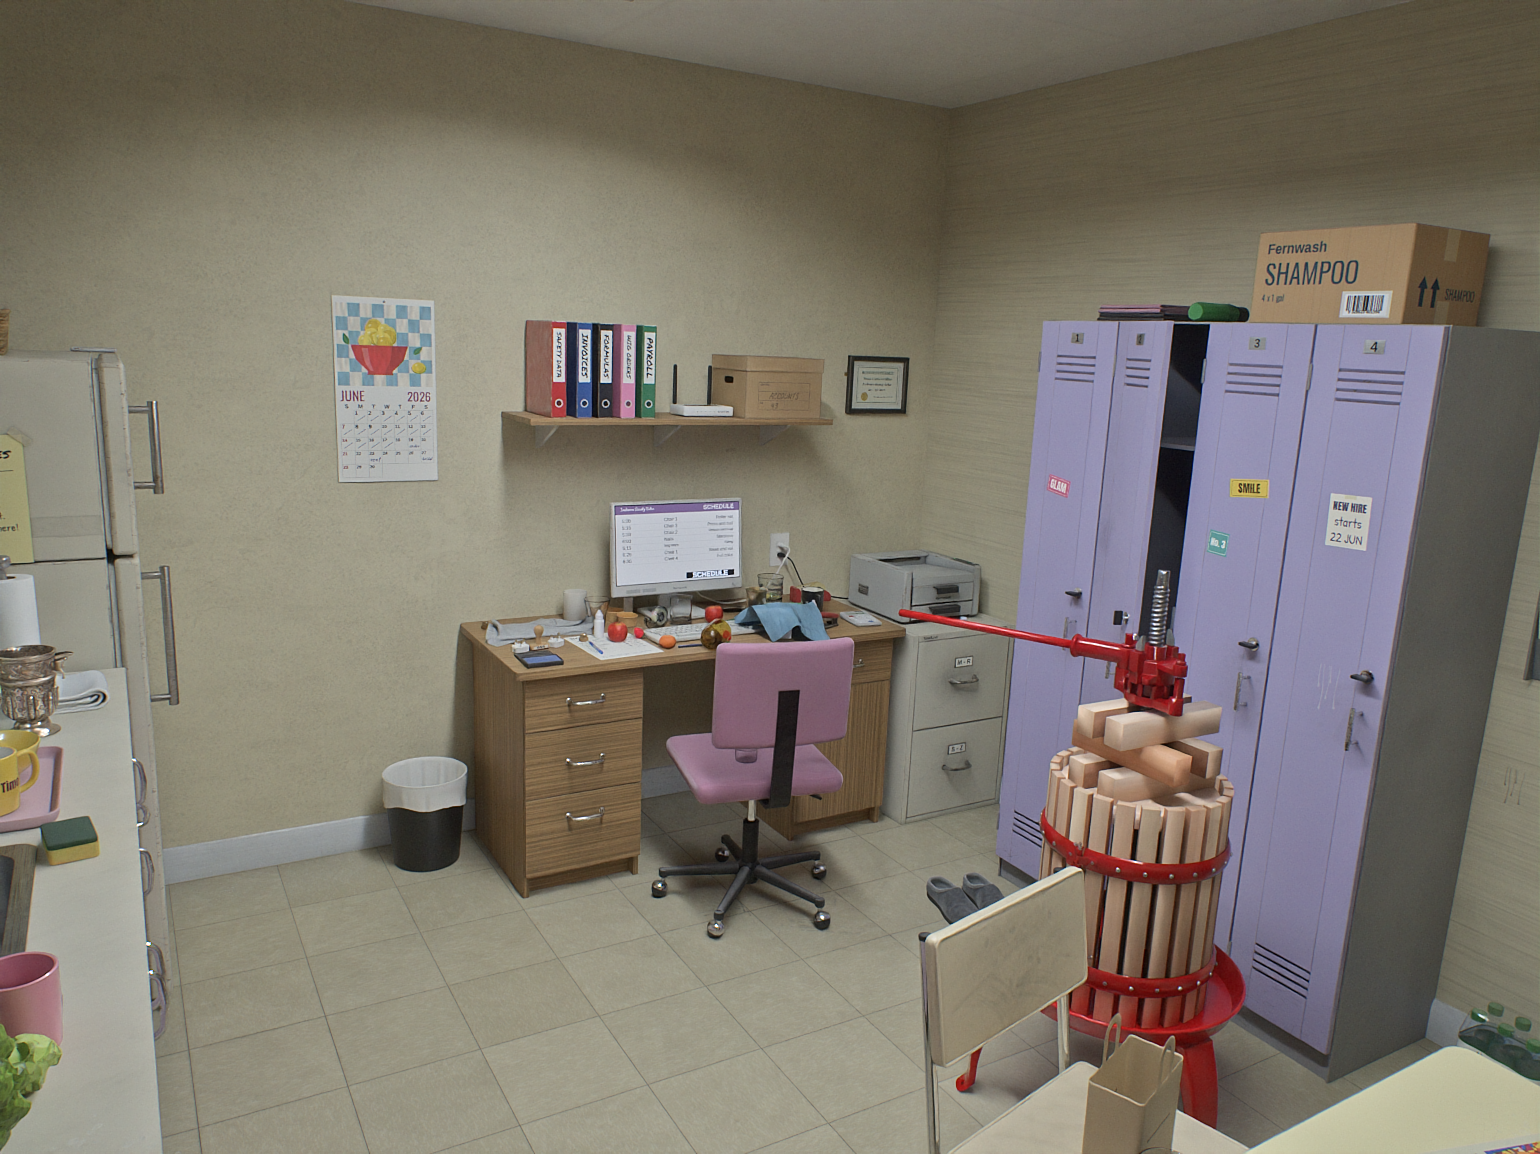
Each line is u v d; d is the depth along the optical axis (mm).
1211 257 3370
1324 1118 1487
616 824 3555
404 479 3579
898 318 4409
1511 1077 1591
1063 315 3903
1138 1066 1825
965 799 4256
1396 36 2851
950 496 4499
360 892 3460
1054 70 3671
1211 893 2384
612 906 3443
